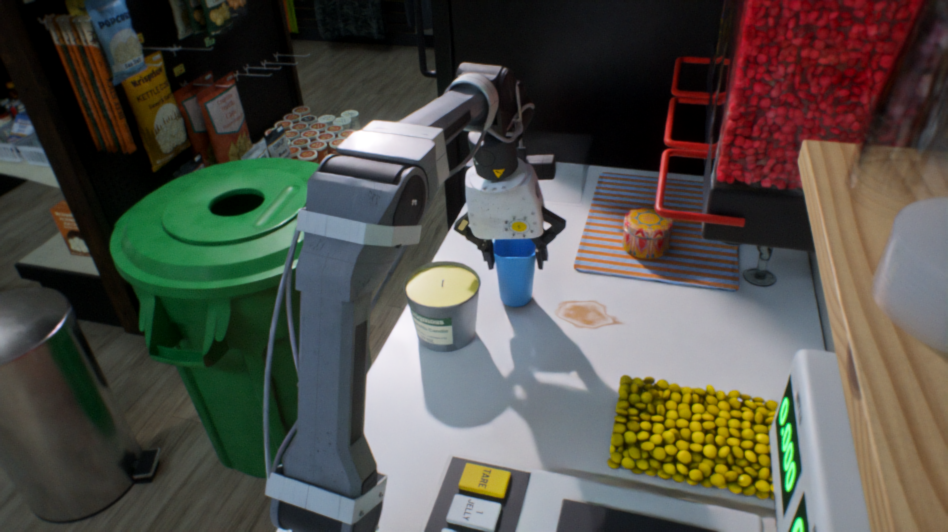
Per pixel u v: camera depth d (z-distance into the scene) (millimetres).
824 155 544
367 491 589
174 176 2437
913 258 428
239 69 2718
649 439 789
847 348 370
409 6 4362
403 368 932
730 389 879
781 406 493
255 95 2845
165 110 2214
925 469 301
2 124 3153
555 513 662
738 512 657
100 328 2424
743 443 774
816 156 543
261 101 2893
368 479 587
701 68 1466
